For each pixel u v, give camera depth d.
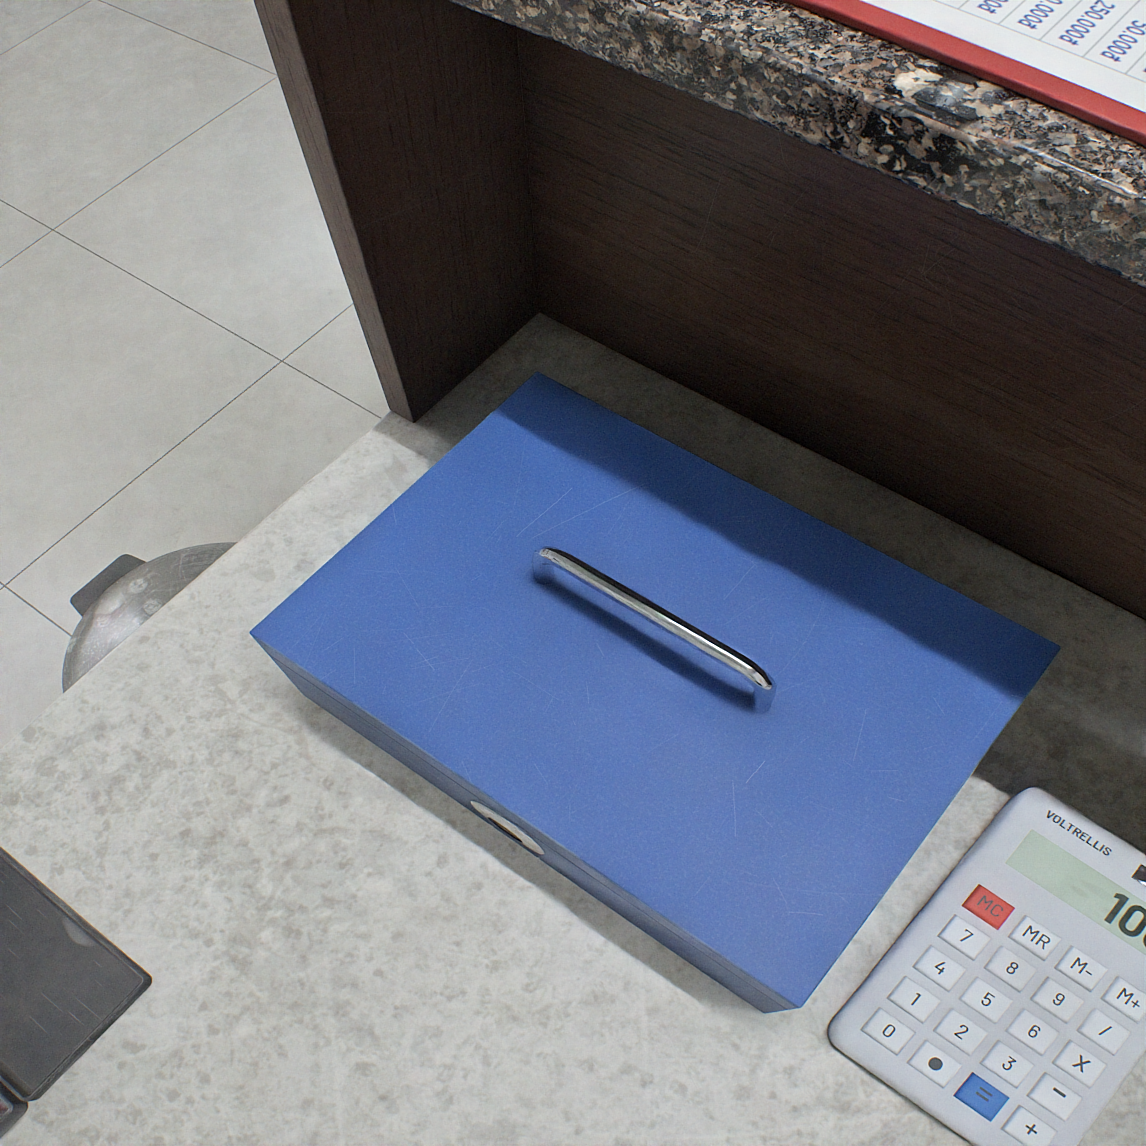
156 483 1.453
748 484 0.454
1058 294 0.388
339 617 0.429
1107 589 0.511
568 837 0.384
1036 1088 0.399
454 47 0.419
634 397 0.584
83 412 1.515
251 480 1.450
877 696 0.406
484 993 0.439
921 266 0.417
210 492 1.443
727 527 0.444
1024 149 0.230
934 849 0.461
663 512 0.448
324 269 1.633
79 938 0.451
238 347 1.564
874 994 0.421
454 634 0.424
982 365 0.441
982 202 0.246
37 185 1.750
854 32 0.250
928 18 0.247
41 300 1.623
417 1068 0.426
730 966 0.371
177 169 1.753
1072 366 0.412
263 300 1.606
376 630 0.426
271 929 0.454
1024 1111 0.396
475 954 0.447
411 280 0.495
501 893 0.458
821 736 0.399
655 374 0.591
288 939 0.452
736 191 0.445
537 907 0.455
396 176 0.441
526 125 0.491
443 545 0.444
